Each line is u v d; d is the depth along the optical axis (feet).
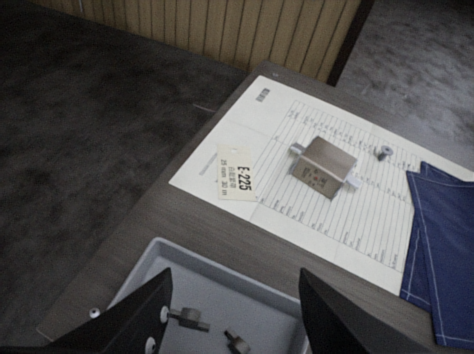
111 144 4.633
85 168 4.341
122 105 5.146
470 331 0.796
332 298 0.312
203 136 1.099
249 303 0.784
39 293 3.343
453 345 0.767
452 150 1.253
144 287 0.353
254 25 5.297
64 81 5.396
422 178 1.112
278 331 0.753
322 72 5.389
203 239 0.879
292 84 1.352
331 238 0.925
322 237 0.924
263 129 1.154
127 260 0.822
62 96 5.157
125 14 6.285
